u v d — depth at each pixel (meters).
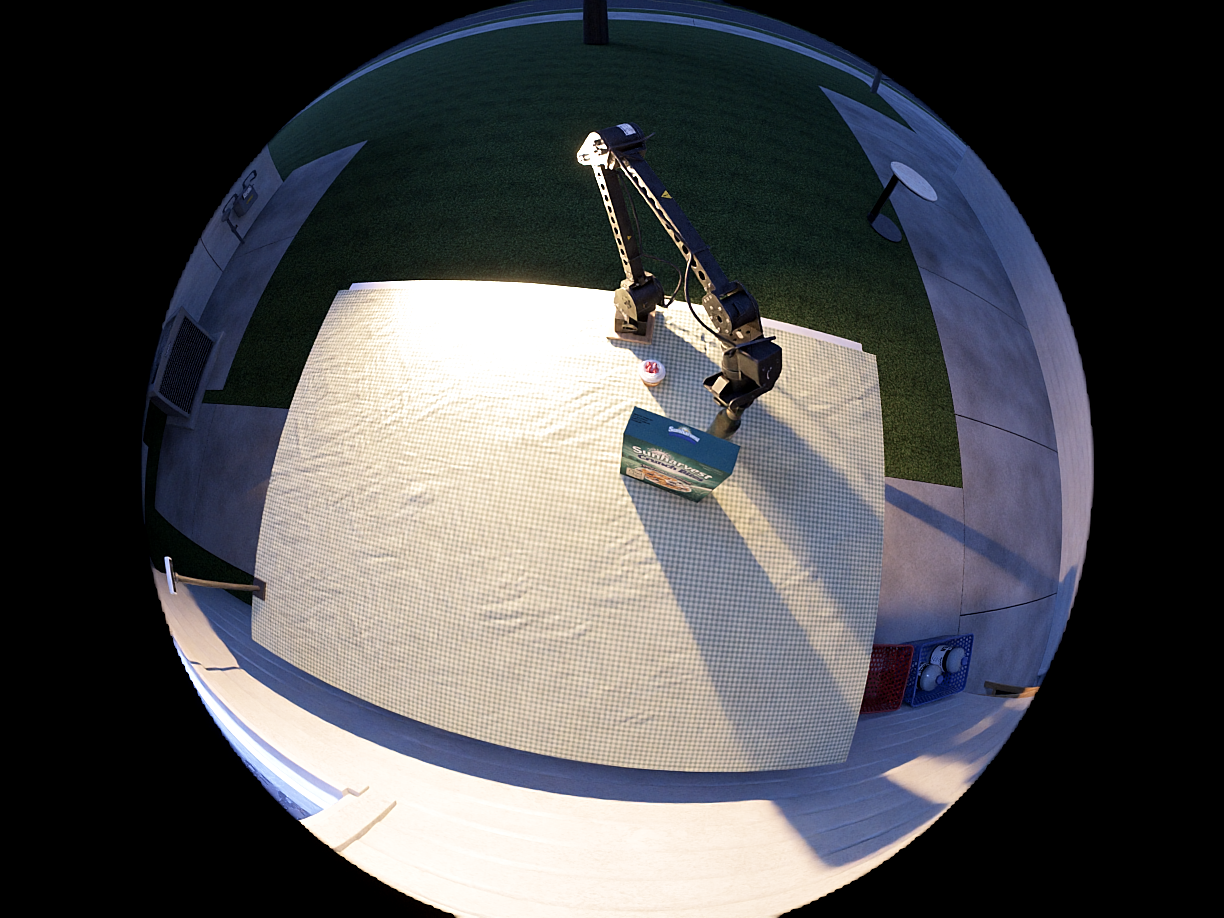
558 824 0.673
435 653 0.898
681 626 0.930
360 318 1.126
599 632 0.924
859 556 0.972
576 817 0.720
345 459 1.012
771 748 0.848
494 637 0.914
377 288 1.159
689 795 0.865
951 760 0.714
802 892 0.332
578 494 1.002
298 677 1.055
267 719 0.650
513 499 0.996
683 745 0.854
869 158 2.634
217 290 2.204
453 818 0.606
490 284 1.155
